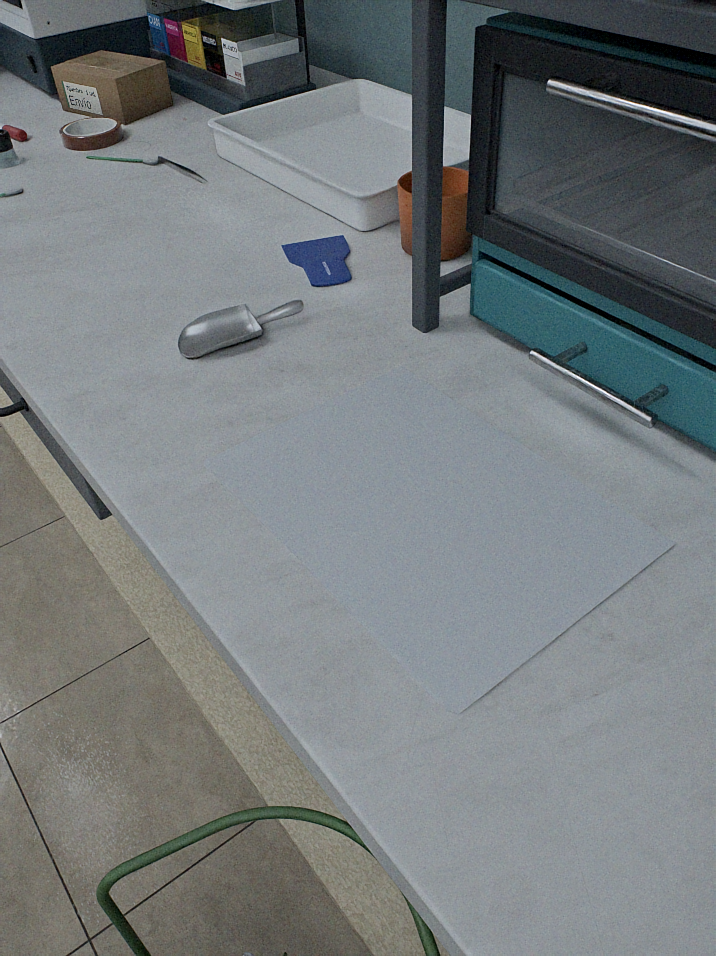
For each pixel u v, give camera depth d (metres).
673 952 0.369
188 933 1.179
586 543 0.559
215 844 1.275
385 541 0.570
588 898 0.389
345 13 1.357
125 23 1.402
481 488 0.606
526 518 0.580
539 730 0.457
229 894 1.217
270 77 1.253
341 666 0.496
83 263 0.925
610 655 0.492
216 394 0.718
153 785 1.354
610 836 0.410
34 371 0.761
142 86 1.284
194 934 1.177
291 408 0.697
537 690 0.476
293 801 1.135
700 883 0.391
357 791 0.435
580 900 0.388
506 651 0.495
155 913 1.202
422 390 0.703
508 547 0.560
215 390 0.723
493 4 0.537
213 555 0.571
